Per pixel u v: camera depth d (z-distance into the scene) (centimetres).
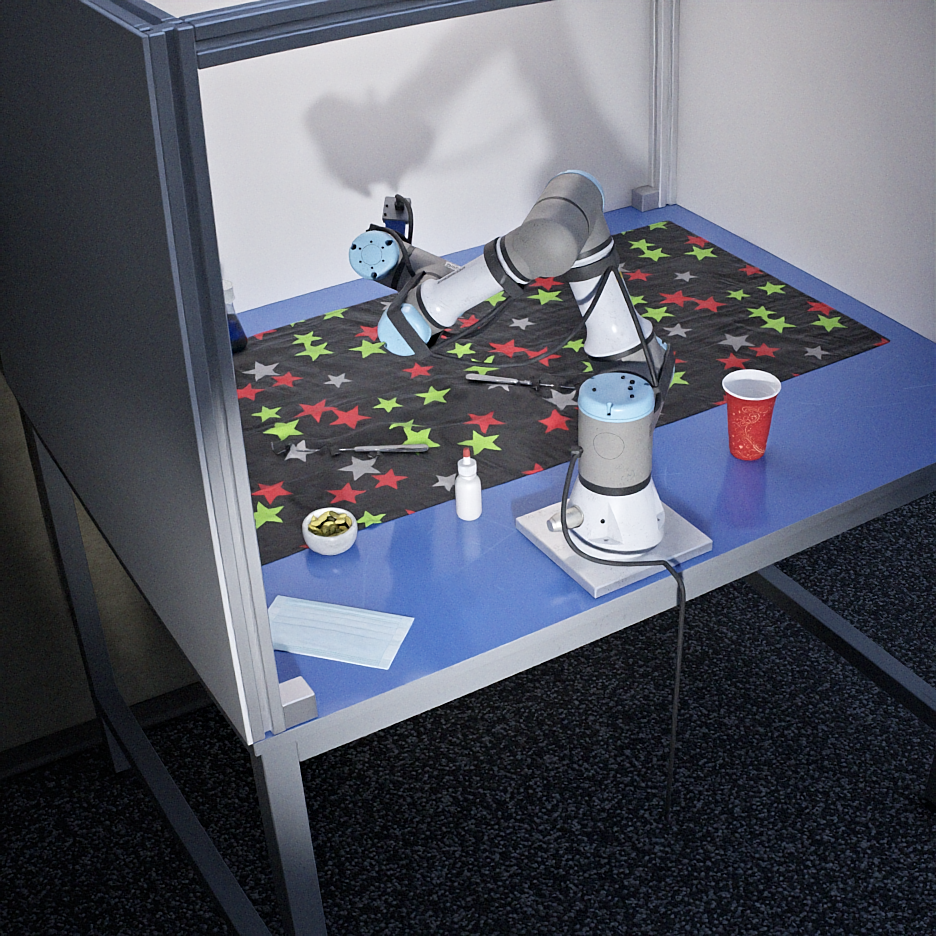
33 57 148.8
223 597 145.1
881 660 259.1
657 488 195.4
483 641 169.9
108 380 160.4
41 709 268.3
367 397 218.1
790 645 298.0
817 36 227.9
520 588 178.2
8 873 250.8
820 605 273.6
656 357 182.3
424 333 175.6
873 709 280.0
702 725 279.1
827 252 244.0
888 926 233.5
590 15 252.3
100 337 157.7
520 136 257.1
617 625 179.9
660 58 260.3
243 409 217.1
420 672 165.7
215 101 224.2
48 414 201.5
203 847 227.3
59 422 195.6
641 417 171.8
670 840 254.0
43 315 183.4
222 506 139.9
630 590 177.0
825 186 238.9
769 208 253.8
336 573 182.1
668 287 246.7
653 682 290.5
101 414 169.2
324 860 253.2
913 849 247.9
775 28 236.1
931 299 225.2
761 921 236.7
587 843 254.5
